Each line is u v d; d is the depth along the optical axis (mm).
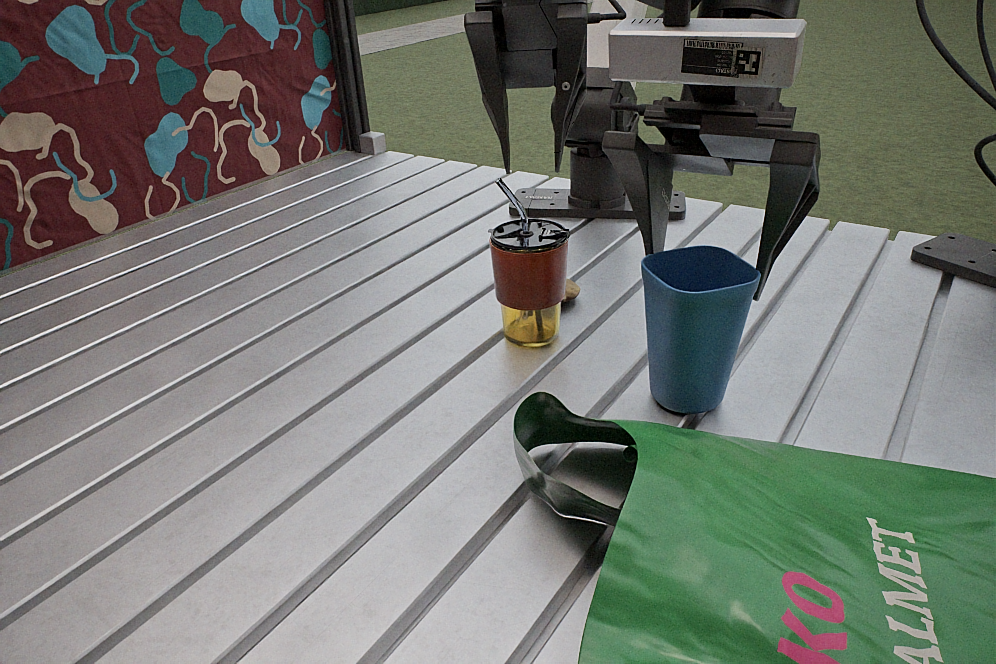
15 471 470
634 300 632
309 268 726
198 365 572
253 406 518
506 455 457
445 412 500
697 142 441
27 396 545
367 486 438
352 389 531
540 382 527
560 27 507
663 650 317
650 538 337
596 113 732
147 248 795
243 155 956
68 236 796
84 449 484
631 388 515
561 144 563
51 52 737
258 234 816
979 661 313
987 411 472
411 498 441
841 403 487
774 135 374
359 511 419
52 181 768
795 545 354
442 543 395
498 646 337
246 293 683
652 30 350
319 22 1005
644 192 444
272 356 578
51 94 746
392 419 503
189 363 575
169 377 558
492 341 590
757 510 367
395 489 434
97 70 778
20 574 390
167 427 501
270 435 490
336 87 1060
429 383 533
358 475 447
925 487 410
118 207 834
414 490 442
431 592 372
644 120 411
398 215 847
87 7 754
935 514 392
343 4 995
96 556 403
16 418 520
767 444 440
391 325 614
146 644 347
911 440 450
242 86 930
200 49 870
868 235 729
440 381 541
